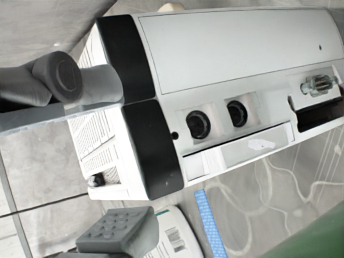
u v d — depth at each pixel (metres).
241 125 0.145
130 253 0.086
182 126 0.127
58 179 1.769
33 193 1.702
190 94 0.133
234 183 0.329
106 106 0.089
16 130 0.063
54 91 0.070
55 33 0.631
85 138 0.183
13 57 0.752
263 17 0.160
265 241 0.305
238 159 0.124
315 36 0.176
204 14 0.144
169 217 0.440
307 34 0.172
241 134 0.138
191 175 0.125
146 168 0.117
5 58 0.737
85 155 0.196
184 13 0.140
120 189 0.145
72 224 1.809
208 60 0.139
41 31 0.587
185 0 0.324
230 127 0.136
